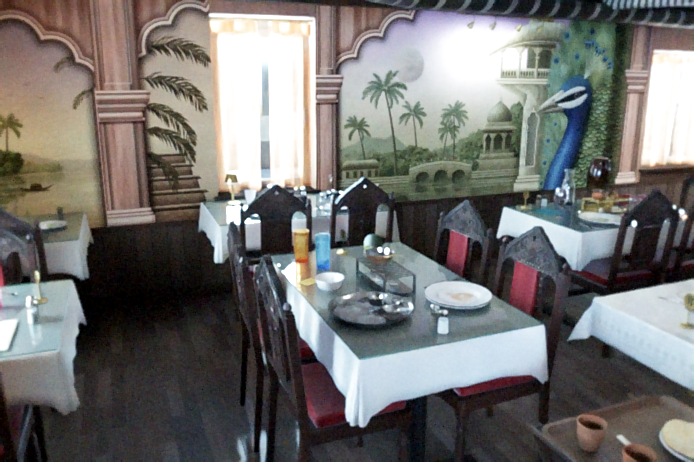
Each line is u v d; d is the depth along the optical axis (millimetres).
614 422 1542
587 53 5241
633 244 3331
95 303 4129
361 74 4479
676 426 1467
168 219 4190
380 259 2507
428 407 2944
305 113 4469
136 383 3153
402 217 4918
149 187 4087
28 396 1900
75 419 2807
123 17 3765
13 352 1900
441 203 5030
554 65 5135
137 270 4191
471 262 2925
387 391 1925
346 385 1976
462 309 2287
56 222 3536
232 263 2748
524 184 5321
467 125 4943
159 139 4035
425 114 4768
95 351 3516
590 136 5484
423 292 2467
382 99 4594
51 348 1933
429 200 4972
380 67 4523
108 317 4018
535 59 5044
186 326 3887
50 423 2769
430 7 4207
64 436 2670
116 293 4173
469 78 4842
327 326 2135
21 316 2189
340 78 4423
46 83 3687
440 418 2847
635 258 3363
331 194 4376
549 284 4701
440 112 4816
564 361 3418
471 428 2764
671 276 3607
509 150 5168
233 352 3525
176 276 4310
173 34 3906
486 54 4849
